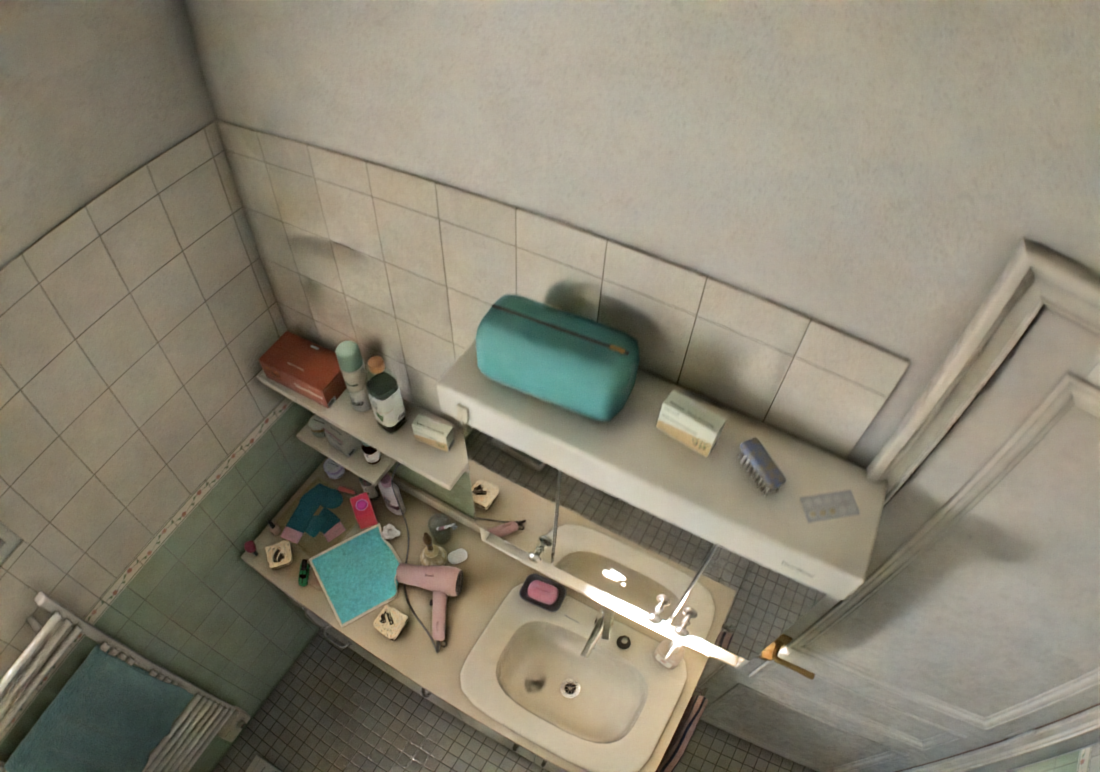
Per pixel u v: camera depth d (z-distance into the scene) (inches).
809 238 27.28
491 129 32.26
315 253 49.45
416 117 34.19
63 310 37.75
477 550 70.81
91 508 46.07
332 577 67.53
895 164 22.61
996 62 17.53
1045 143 18.31
